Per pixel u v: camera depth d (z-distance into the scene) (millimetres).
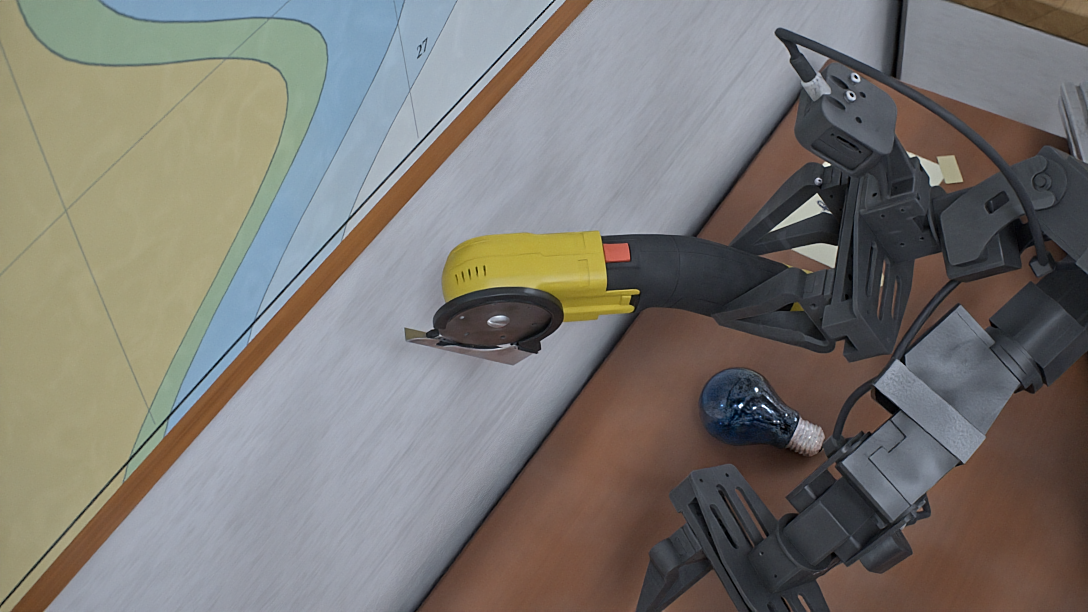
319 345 942
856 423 1254
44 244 668
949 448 876
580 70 1114
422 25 871
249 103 761
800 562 922
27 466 708
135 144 698
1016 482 1205
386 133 880
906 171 864
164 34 688
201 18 706
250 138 772
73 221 679
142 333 751
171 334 772
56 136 651
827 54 795
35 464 713
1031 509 1188
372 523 1085
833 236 963
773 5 1401
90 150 673
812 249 1379
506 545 1200
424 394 1084
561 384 1289
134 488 789
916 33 1708
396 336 1021
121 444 766
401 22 852
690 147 1349
